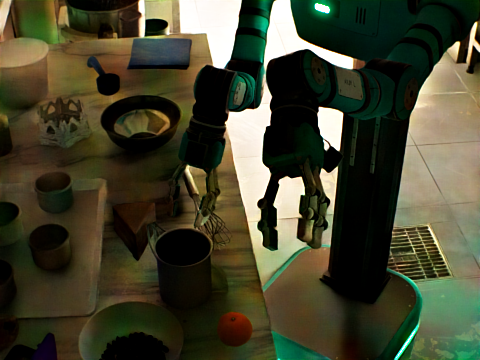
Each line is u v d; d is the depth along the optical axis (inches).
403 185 124.41
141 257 59.30
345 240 87.41
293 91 40.53
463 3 55.80
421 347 98.19
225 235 61.46
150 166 68.21
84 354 48.94
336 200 85.75
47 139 70.11
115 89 76.92
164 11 140.05
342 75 44.27
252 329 53.90
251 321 54.48
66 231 58.03
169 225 62.25
